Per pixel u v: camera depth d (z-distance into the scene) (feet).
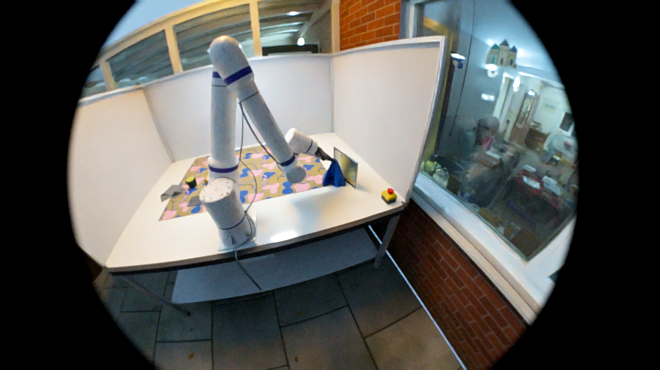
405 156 2.970
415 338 3.079
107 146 2.279
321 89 5.474
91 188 1.797
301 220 2.895
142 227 2.583
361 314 3.791
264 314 3.802
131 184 2.950
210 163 2.345
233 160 2.527
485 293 2.054
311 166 4.390
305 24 7.760
